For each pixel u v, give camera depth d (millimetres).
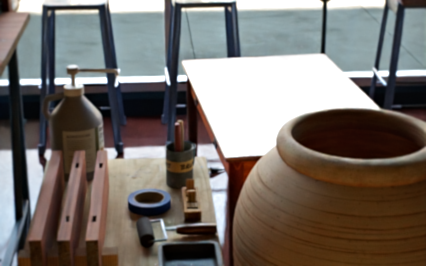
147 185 2414
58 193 2199
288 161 2020
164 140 4624
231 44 4684
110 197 2342
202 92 3052
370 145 2361
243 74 3247
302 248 1932
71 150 2390
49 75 4676
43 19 4258
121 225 2189
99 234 1898
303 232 1933
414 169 1931
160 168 2523
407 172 1924
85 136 2384
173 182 2387
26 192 2941
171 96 4415
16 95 2781
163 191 2316
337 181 1938
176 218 2225
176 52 4342
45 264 1906
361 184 1926
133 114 4975
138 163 2558
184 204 2242
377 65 4704
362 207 1907
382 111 2237
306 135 2215
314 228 1922
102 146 2451
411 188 1941
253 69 3306
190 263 2003
